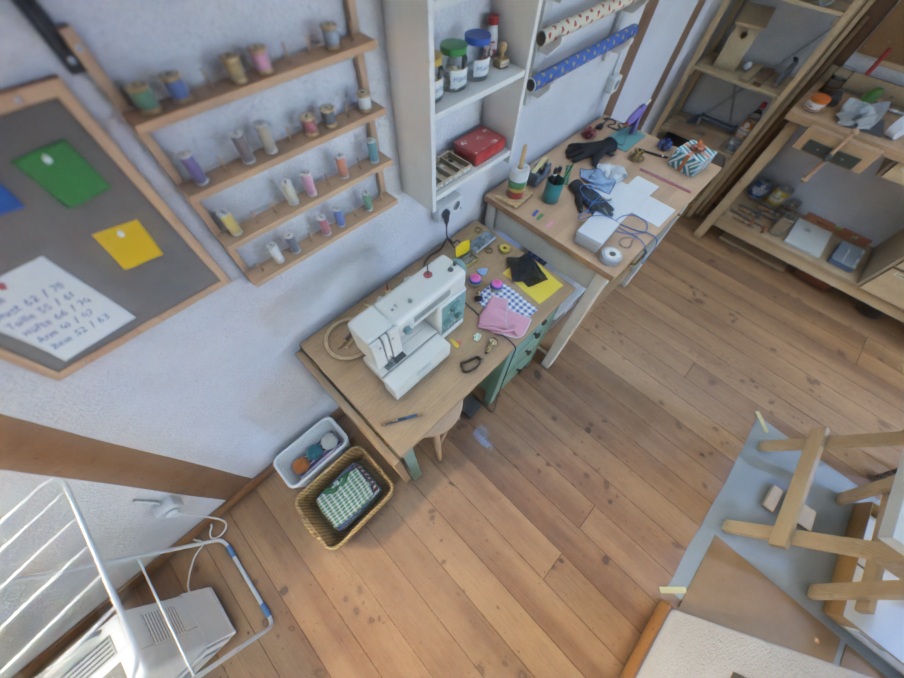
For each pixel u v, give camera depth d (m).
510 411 1.859
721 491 1.676
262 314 1.005
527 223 1.367
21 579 0.841
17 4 0.413
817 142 1.748
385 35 0.748
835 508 1.648
